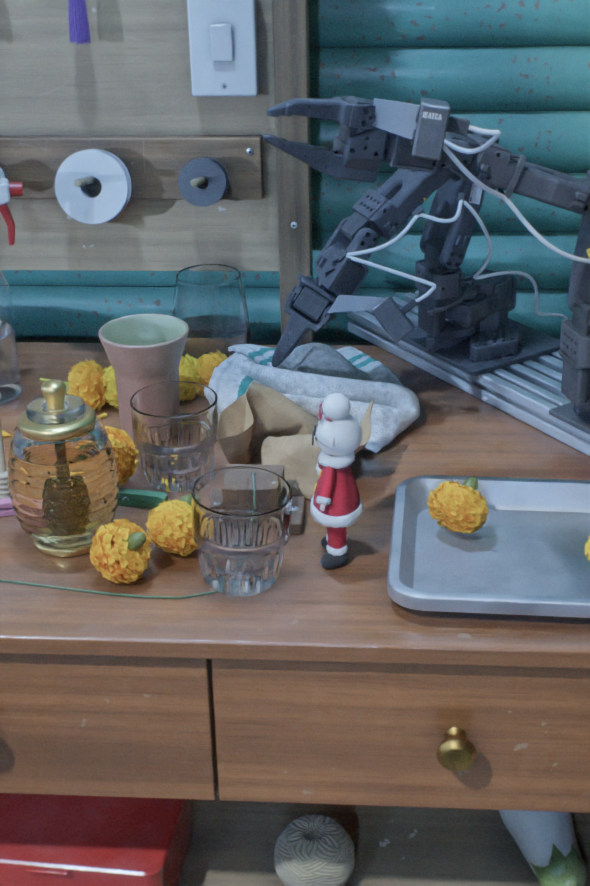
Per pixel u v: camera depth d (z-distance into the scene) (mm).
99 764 1145
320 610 1100
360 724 1106
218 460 1345
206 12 1402
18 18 1446
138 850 1336
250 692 1100
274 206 1518
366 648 1056
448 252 1404
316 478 1256
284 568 1159
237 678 1095
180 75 1461
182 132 1489
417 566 1156
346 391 1377
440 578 1138
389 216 1366
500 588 1122
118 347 1299
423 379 1515
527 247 1680
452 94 1603
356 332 1634
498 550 1177
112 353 1311
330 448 1113
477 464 1327
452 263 1410
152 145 1481
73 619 1095
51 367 1566
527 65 1582
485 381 1445
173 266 1559
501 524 1218
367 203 1383
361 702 1096
